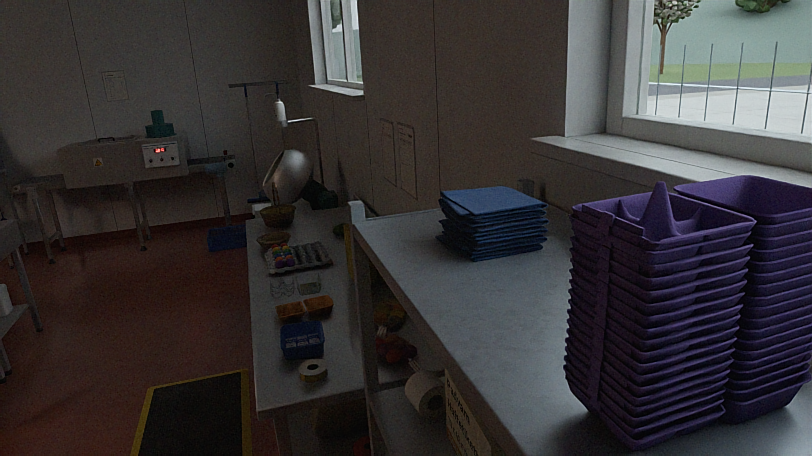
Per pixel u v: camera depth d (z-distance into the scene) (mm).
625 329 398
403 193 2454
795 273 415
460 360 594
